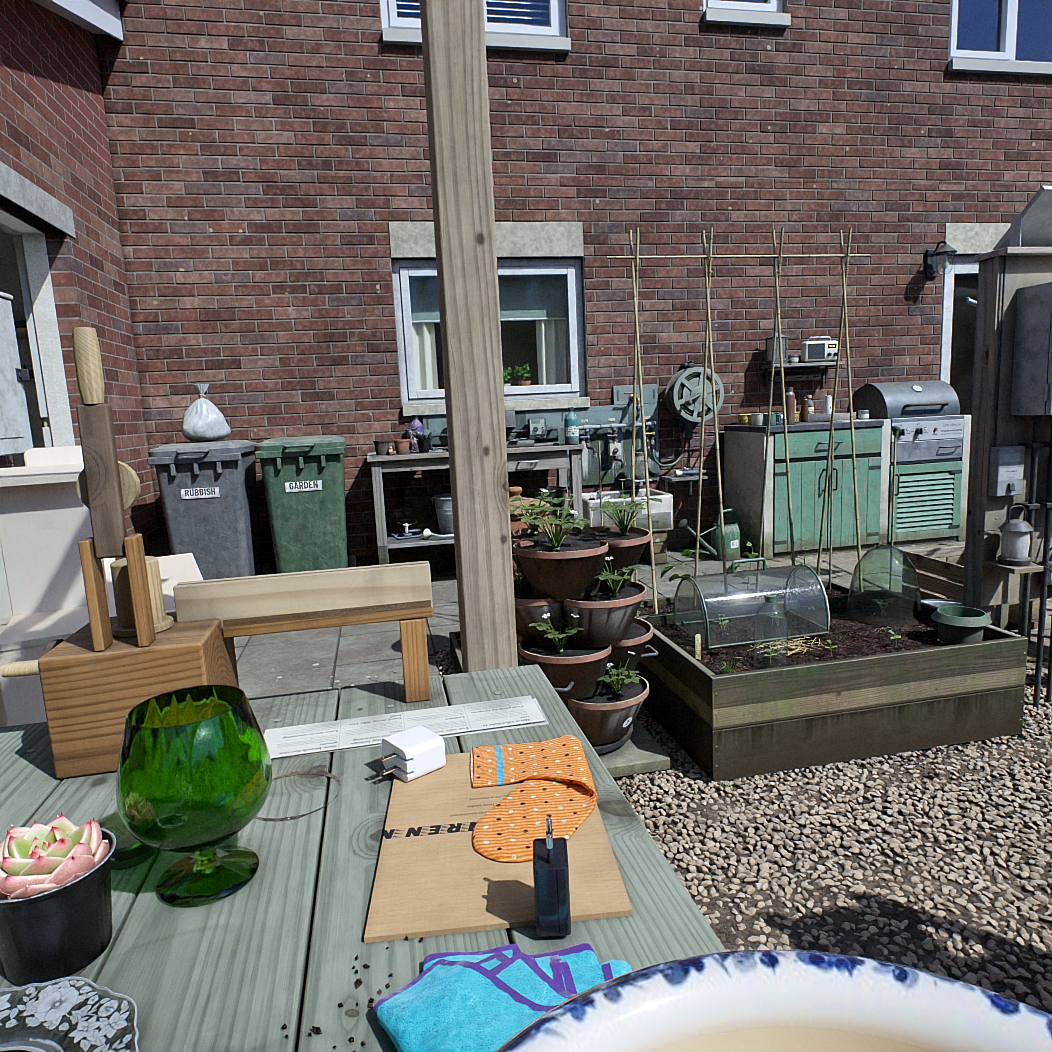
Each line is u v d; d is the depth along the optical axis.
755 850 1.828
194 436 4.170
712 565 4.922
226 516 4.156
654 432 5.227
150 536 4.565
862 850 1.789
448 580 4.852
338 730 0.804
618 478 5.316
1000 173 5.606
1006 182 5.629
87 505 0.716
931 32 5.327
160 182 4.465
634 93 4.964
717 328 5.324
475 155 0.961
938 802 1.988
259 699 0.911
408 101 4.679
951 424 5.145
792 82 5.171
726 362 5.380
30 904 0.444
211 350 4.658
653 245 5.142
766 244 5.311
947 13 5.331
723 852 1.817
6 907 0.442
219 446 4.063
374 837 0.602
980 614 2.393
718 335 5.333
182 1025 0.423
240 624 0.826
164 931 0.502
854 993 0.188
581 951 0.457
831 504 3.603
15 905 0.441
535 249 4.974
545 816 0.606
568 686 2.113
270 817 0.640
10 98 3.148
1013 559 2.386
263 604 0.828
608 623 2.137
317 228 4.678
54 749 0.720
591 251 5.056
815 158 5.287
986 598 2.502
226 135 4.496
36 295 3.650
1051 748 2.248
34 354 3.699
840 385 5.596
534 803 0.627
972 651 2.262
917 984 0.187
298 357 4.769
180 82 4.406
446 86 0.942
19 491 1.637
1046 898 1.593
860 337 5.571
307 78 4.546
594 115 4.931
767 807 2.008
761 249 5.305
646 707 2.663
